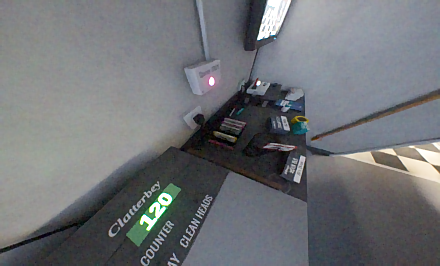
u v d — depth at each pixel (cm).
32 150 8.5
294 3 36.6
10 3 5.6
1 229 9.0
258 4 18.6
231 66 34.4
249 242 8.9
